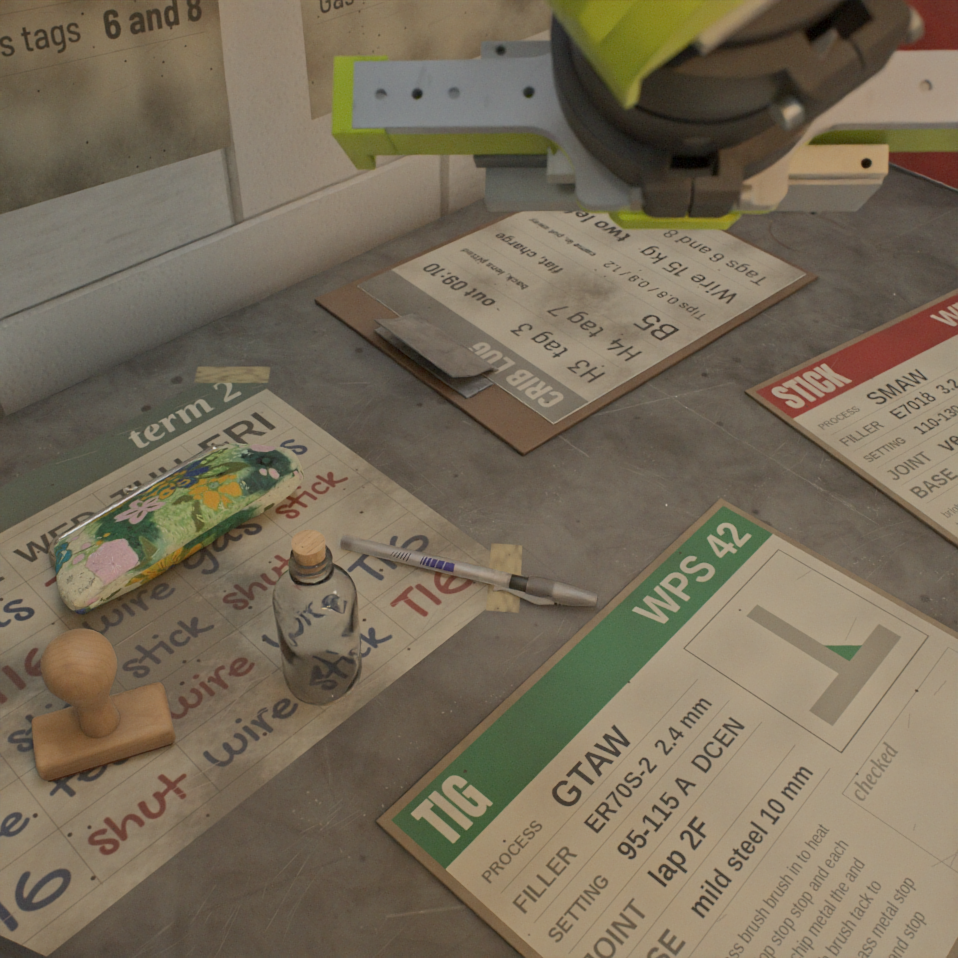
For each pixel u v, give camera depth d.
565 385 0.706
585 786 0.489
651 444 0.671
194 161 0.702
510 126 0.277
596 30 0.172
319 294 0.788
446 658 0.545
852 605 0.573
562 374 0.714
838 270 0.826
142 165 0.673
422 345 0.715
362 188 0.822
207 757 0.499
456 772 0.493
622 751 0.503
